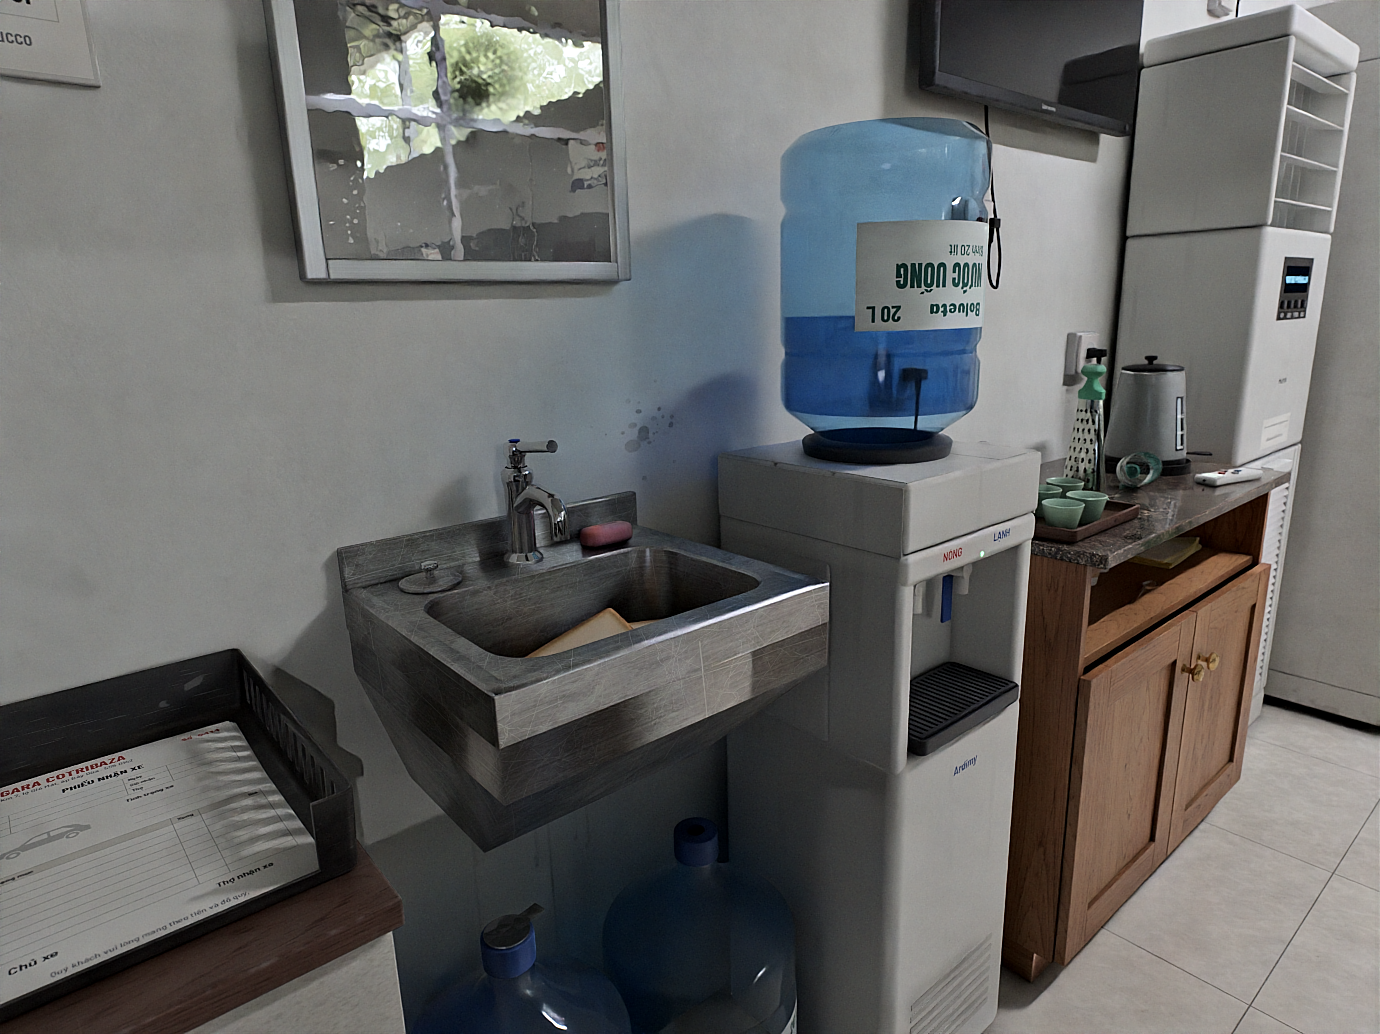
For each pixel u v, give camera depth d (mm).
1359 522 2162
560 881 1183
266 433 838
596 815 1206
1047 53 1519
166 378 775
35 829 634
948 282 991
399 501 939
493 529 1008
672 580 1038
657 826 1291
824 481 1040
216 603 834
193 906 545
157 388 772
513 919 946
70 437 736
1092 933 1432
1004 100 1457
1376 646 2180
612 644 739
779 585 883
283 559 869
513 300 988
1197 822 1728
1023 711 1344
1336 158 1985
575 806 897
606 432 1107
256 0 772
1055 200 1749
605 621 884
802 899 1216
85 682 773
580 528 1090
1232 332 1811
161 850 604
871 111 1337
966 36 1357
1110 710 1338
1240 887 1666
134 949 504
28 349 707
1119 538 1276
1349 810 1903
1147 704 1443
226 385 808
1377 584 2155
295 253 828
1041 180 1701
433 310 928
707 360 1200
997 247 1637
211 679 817
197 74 752
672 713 777
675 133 1099
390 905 554
